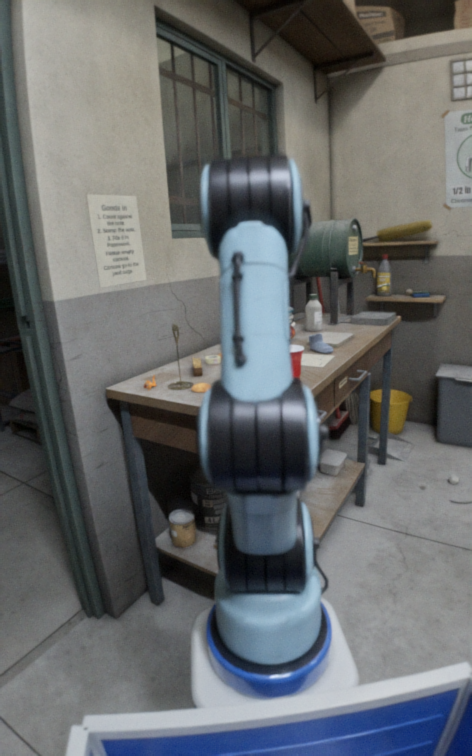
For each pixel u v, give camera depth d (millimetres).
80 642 1330
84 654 1283
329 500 1656
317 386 1182
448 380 2415
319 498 1674
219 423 380
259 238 407
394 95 2389
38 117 1000
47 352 1170
